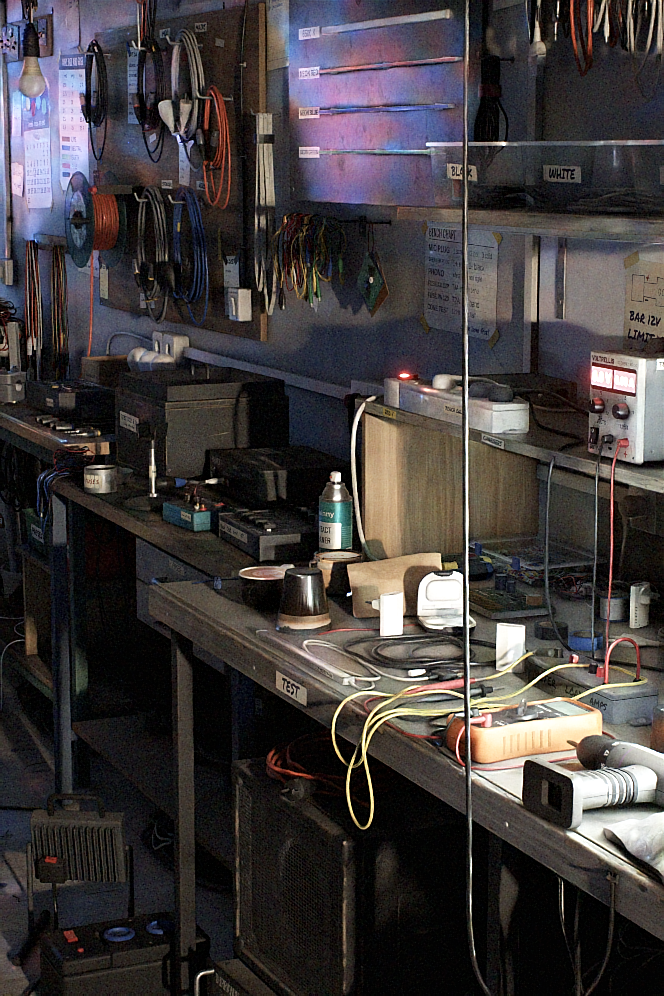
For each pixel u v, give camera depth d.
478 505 3.559
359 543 3.566
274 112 4.636
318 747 3.265
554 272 3.511
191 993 3.441
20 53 6.527
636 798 2.164
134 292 5.607
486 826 2.272
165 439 4.279
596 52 3.349
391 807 2.929
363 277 4.132
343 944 2.890
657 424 2.680
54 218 6.339
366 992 2.919
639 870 2.008
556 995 2.973
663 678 2.738
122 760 4.326
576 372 3.466
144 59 5.272
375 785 3.071
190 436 4.302
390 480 3.475
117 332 5.799
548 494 2.834
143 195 5.291
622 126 3.292
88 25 5.876
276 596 3.126
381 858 2.893
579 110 3.411
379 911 2.906
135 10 5.482
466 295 1.891
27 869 3.802
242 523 3.626
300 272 4.376
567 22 3.427
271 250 4.475
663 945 2.836
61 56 6.140
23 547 5.159
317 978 3.058
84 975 3.427
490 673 2.763
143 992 3.479
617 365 2.703
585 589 3.167
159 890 4.099
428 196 3.921
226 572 3.473
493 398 3.035
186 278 4.998
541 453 2.865
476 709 2.385
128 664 5.103
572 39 3.243
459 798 2.330
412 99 3.954
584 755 2.289
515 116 3.613
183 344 5.274
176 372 4.549
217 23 4.879
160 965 3.485
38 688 5.051
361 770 3.082
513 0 3.583
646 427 2.674
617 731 2.485
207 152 4.873
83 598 4.694
